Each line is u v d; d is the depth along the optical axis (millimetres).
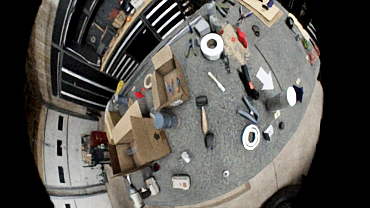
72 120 2172
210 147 377
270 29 321
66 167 1069
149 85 735
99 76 1586
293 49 187
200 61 579
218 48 477
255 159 278
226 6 524
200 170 420
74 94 1403
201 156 442
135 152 685
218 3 573
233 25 474
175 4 1235
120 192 1725
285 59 242
